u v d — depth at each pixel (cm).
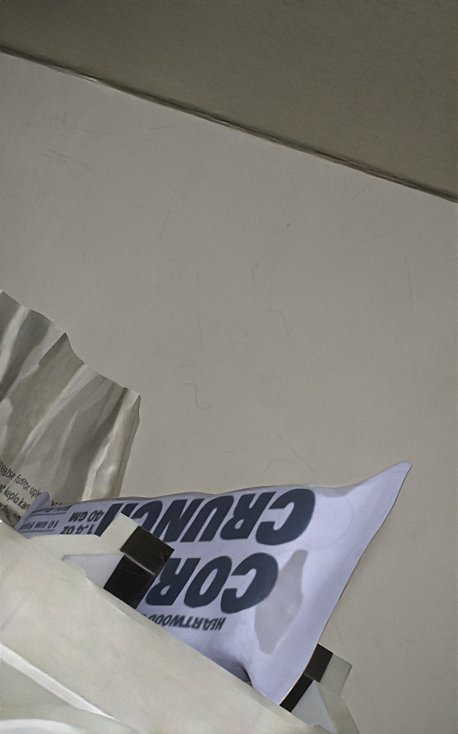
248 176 67.4
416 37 53.7
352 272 67.0
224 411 66.3
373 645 65.2
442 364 66.6
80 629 38.2
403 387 66.4
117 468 61.4
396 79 57.7
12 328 66.0
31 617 37.7
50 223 67.1
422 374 66.5
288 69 60.1
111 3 59.6
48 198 67.2
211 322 66.7
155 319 66.7
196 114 67.7
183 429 66.2
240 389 66.4
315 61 58.5
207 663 39.5
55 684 36.5
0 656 36.6
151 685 37.9
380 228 67.2
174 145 67.5
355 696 65.0
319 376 66.5
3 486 65.5
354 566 41.5
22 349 65.0
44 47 66.7
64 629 37.9
